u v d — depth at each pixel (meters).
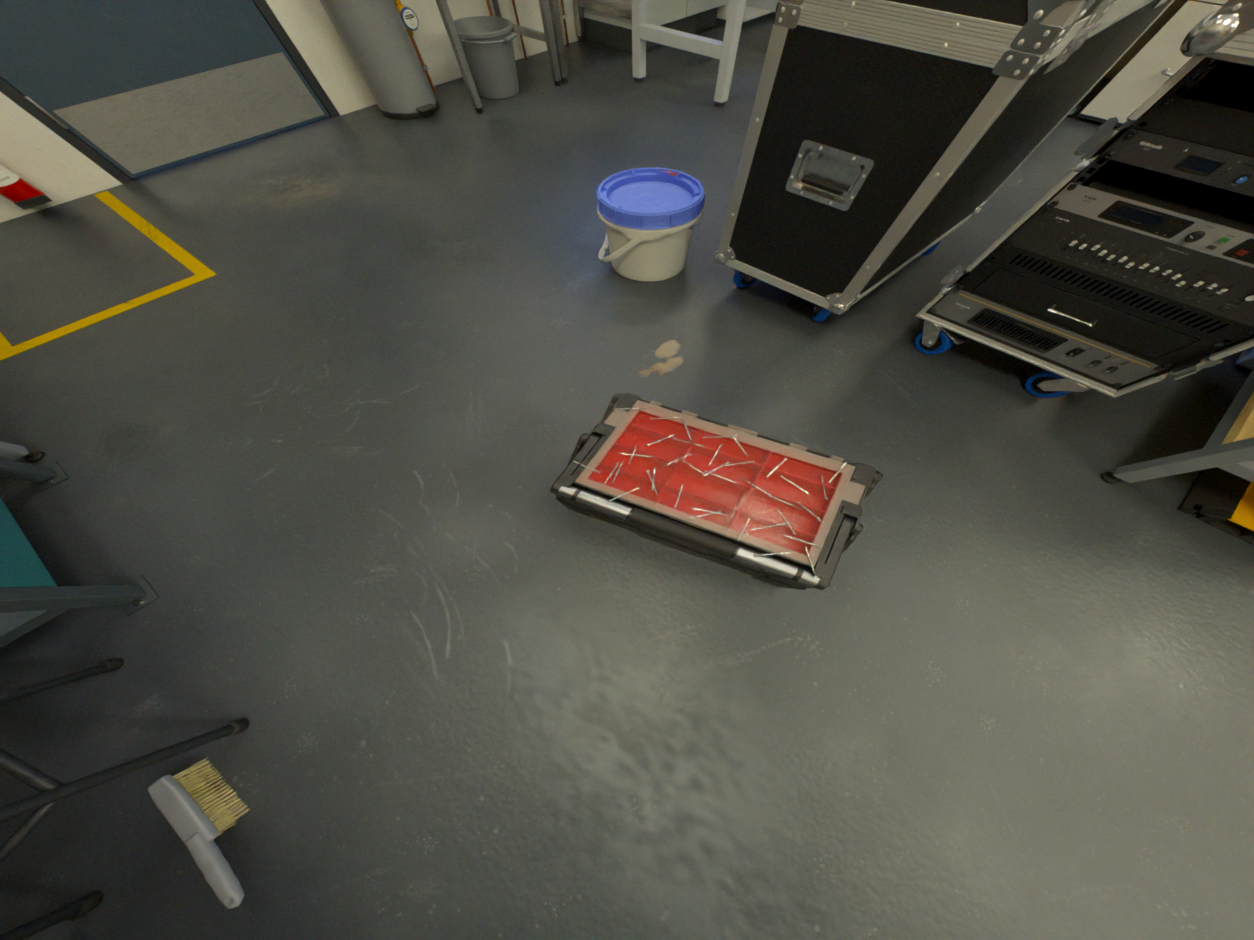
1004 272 0.844
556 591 0.827
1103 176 0.692
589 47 2.183
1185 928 0.591
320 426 1.026
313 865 0.632
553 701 0.735
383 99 1.740
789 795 0.668
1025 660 0.759
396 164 1.628
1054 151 1.626
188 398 1.073
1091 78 0.821
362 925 0.600
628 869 0.627
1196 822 0.646
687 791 0.671
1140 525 0.881
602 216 1.095
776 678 0.749
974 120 0.597
